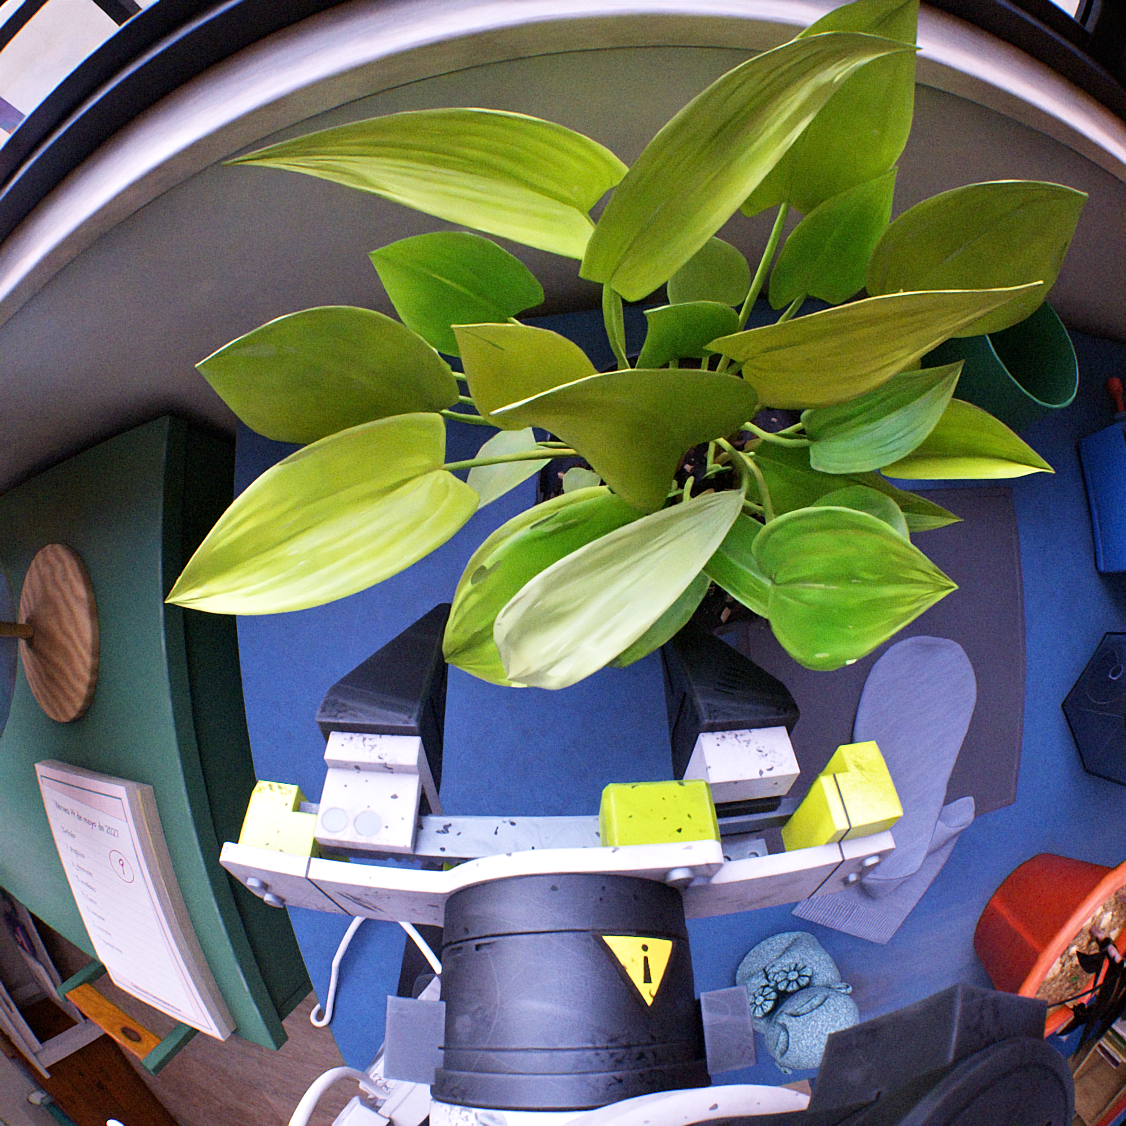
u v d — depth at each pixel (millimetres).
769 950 263
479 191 91
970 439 133
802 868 105
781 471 158
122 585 357
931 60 87
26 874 377
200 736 383
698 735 129
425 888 103
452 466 131
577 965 80
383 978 308
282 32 120
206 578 124
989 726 268
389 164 81
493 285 121
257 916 388
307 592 120
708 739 126
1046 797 256
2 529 400
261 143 156
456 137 83
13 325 188
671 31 106
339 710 125
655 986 80
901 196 207
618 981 79
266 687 332
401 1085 145
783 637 112
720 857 97
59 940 1193
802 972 225
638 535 108
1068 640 263
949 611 279
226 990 325
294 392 115
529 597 107
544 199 99
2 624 222
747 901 116
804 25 93
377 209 224
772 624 113
